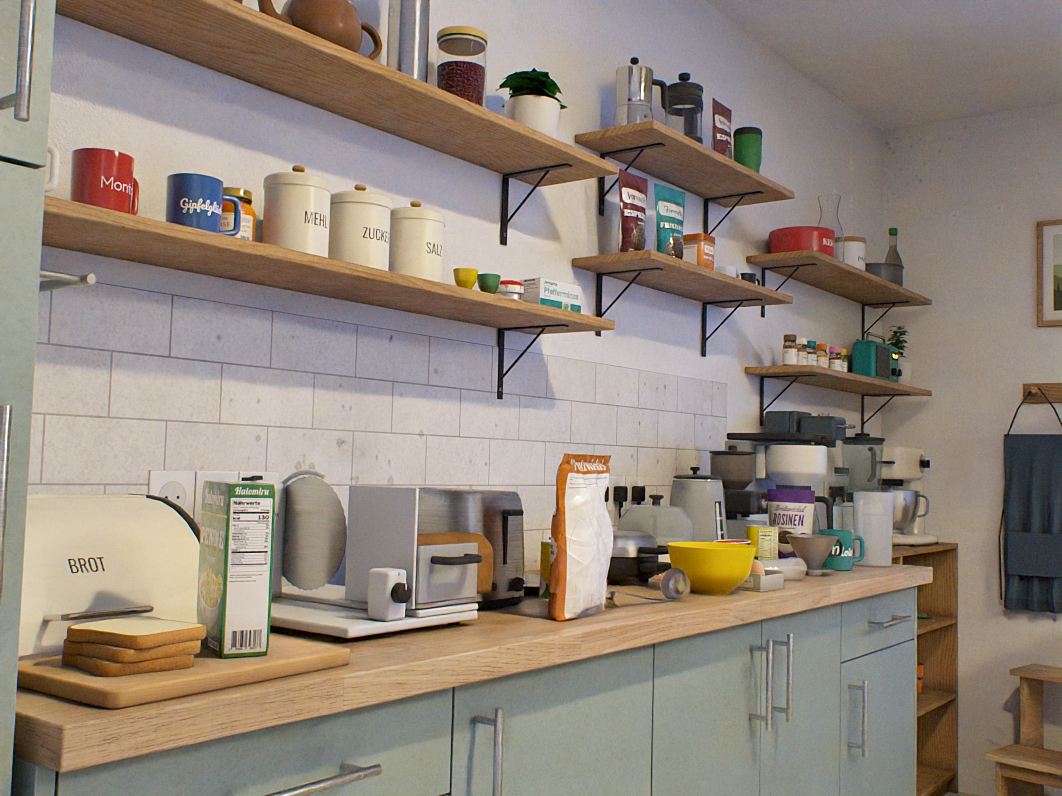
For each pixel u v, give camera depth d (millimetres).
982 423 4040
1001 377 4010
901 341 4102
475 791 1442
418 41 1990
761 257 3323
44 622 1242
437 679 1329
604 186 2728
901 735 2745
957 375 4106
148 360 1698
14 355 961
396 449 2128
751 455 2841
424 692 1311
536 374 2492
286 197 1744
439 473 2225
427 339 2204
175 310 1738
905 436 4208
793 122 3662
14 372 961
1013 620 3929
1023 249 3995
